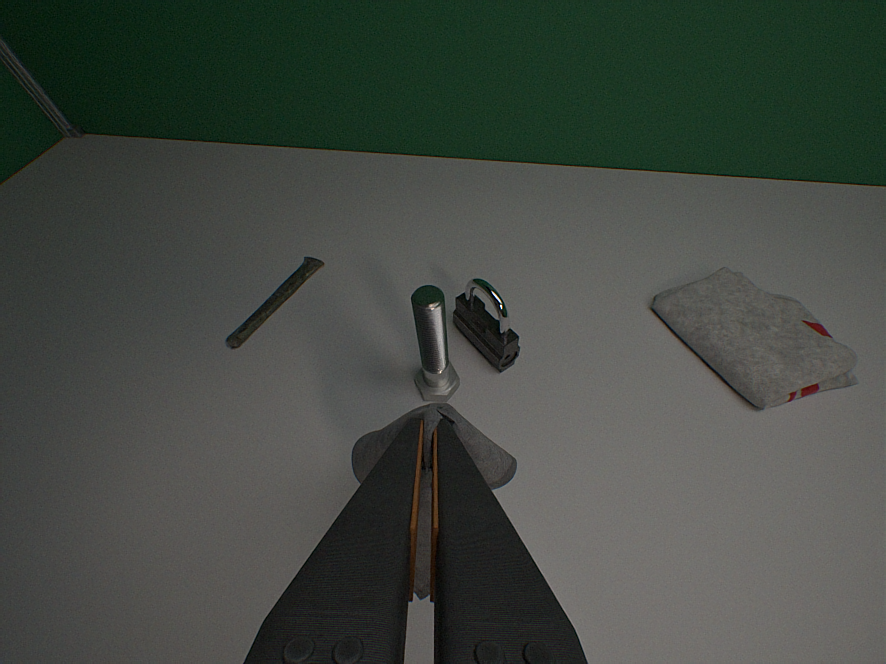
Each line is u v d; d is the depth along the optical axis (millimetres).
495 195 597
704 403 392
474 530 89
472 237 547
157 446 400
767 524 329
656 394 400
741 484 348
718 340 399
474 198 596
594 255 514
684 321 424
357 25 536
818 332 401
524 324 459
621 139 582
